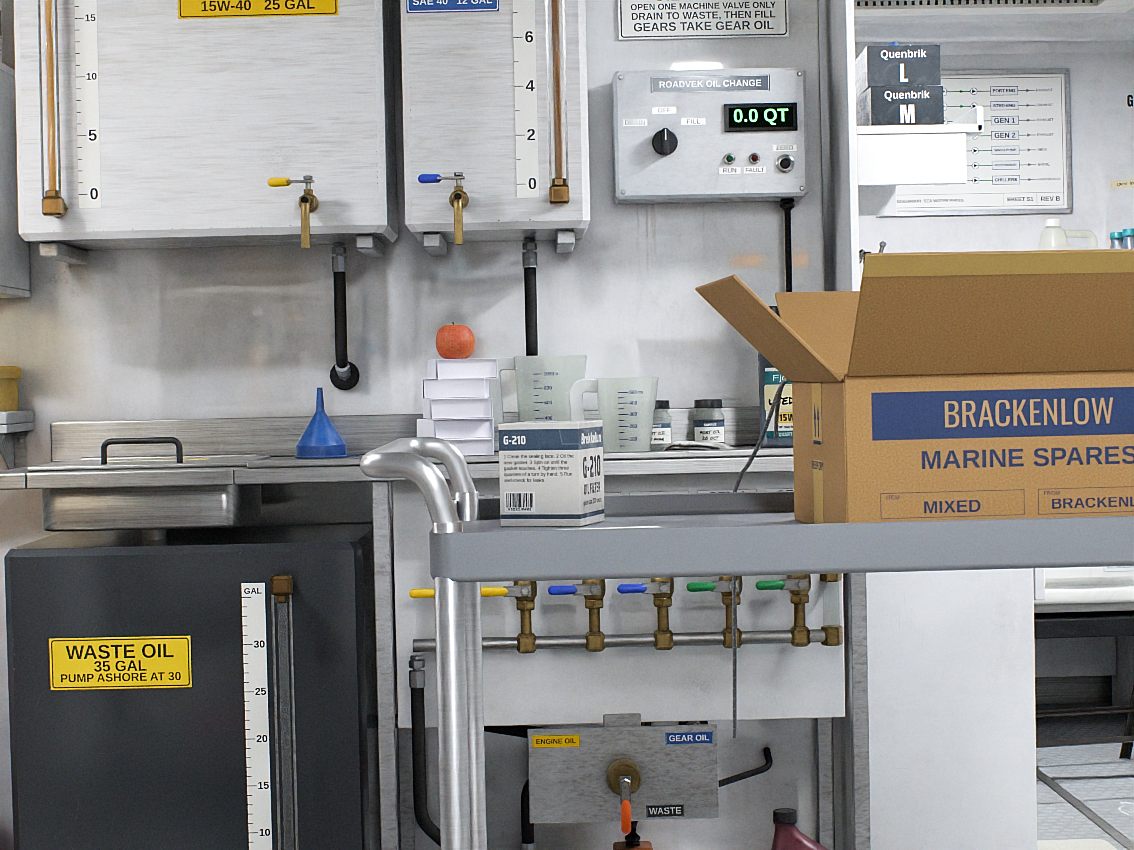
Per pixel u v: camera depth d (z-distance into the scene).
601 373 3.725
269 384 3.718
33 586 3.270
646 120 3.603
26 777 3.276
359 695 3.283
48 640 3.272
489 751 3.736
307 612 3.277
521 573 1.745
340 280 3.646
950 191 6.122
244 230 3.416
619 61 3.715
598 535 1.745
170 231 3.414
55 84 3.404
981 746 3.567
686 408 3.713
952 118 6.118
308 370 3.718
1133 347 1.845
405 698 3.331
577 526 2.085
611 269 3.722
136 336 3.713
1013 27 5.837
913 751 3.565
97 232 3.411
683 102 3.604
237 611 3.275
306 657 3.278
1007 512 1.862
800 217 3.725
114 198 3.409
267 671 3.278
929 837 3.568
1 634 3.720
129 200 3.409
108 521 3.301
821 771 3.694
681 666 3.336
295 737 3.280
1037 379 1.861
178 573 3.273
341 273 3.647
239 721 3.279
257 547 3.278
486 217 3.418
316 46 3.409
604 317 3.723
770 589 3.260
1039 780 5.020
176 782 3.279
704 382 3.728
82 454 3.700
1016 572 3.561
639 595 3.333
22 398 3.713
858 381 1.851
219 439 3.703
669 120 3.604
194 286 3.713
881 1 5.404
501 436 2.106
